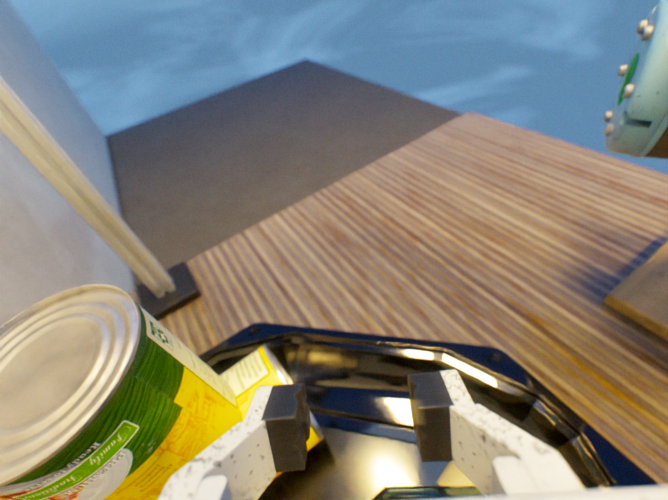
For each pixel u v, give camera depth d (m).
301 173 1.871
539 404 0.220
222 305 0.360
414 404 0.093
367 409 0.255
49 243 0.965
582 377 0.248
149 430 0.128
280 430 0.090
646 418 0.224
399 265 0.354
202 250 1.555
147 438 0.128
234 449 0.081
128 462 0.124
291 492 0.228
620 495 0.052
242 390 0.206
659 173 0.380
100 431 0.111
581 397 0.239
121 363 0.120
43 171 0.254
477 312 0.300
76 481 0.113
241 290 0.370
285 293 0.356
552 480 0.063
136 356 0.122
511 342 0.276
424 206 0.413
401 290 0.332
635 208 0.351
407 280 0.339
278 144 2.168
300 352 0.285
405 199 0.429
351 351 0.272
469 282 0.324
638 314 0.263
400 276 0.344
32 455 0.103
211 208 1.787
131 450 0.123
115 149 2.603
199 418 0.155
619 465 0.188
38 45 2.282
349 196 0.454
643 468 0.207
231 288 0.375
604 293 0.291
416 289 0.329
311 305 0.339
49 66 2.249
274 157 2.056
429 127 1.973
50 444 0.105
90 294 0.147
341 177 1.772
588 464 0.194
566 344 0.267
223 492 0.069
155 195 1.991
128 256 0.325
